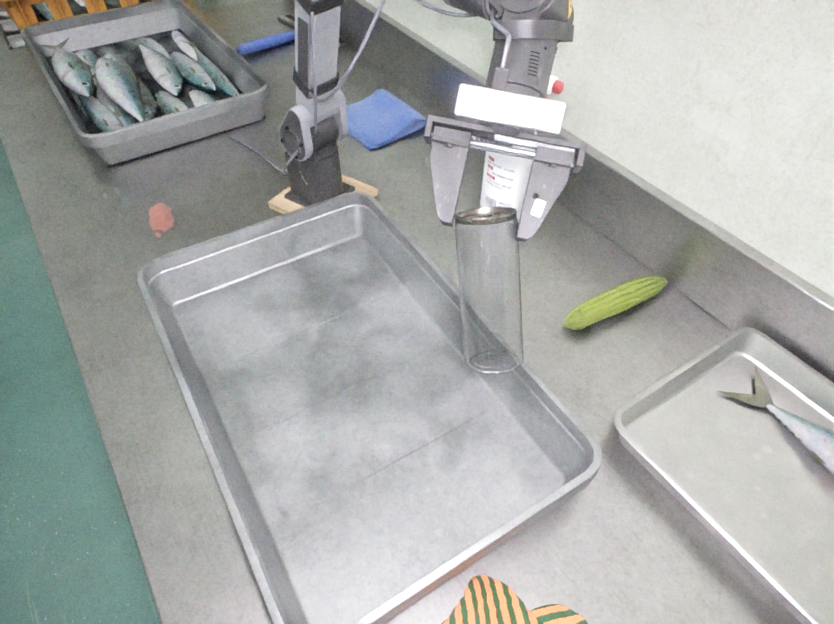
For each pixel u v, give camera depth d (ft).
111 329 2.633
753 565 1.887
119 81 3.738
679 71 2.435
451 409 2.351
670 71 2.470
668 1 2.353
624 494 2.118
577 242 3.071
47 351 6.052
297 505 2.068
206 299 2.758
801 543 1.995
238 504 1.897
